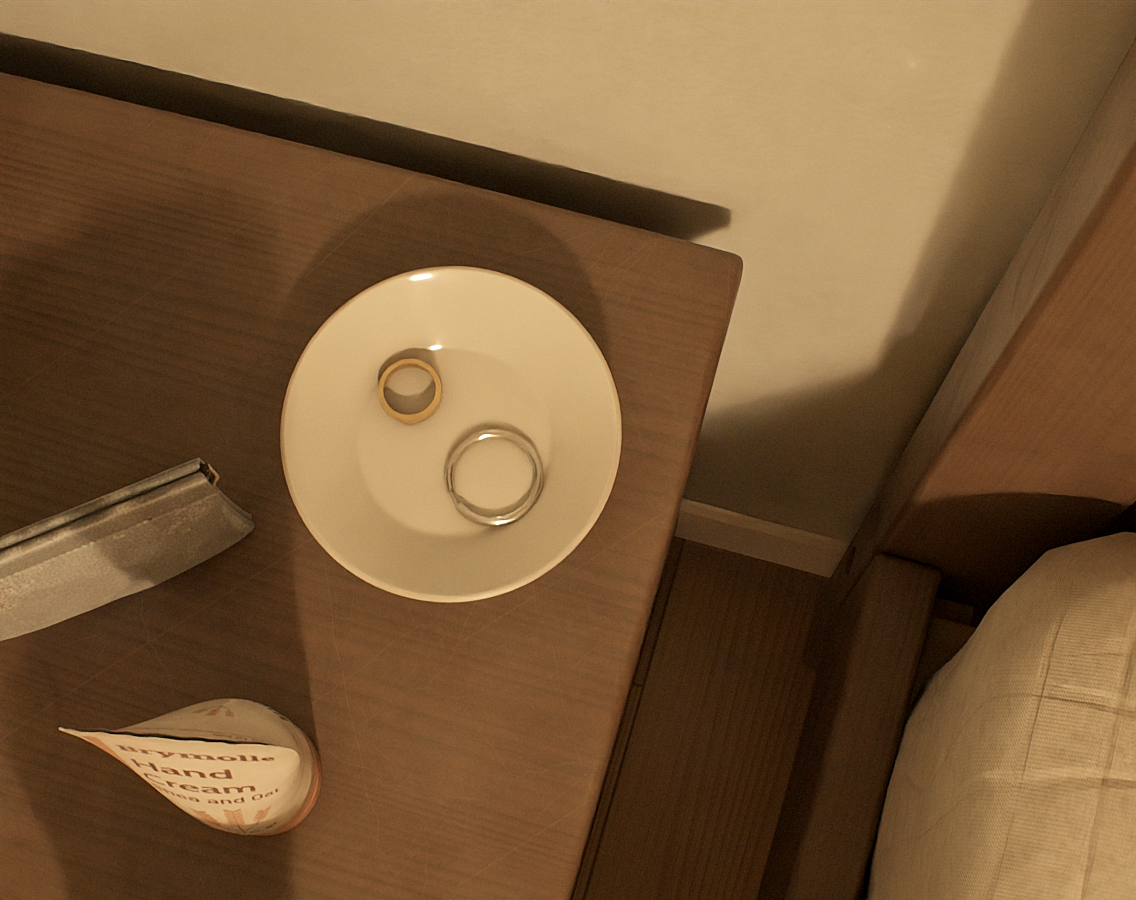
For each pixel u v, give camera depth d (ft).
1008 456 2.195
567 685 2.160
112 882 2.128
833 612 3.486
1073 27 1.665
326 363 2.175
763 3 1.795
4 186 2.302
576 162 2.324
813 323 2.655
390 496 2.183
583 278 2.256
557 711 2.154
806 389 2.965
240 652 2.178
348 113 2.371
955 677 2.470
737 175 2.223
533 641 2.171
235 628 2.184
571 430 2.174
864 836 2.760
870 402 2.936
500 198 2.280
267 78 2.329
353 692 2.165
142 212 2.289
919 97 1.892
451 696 2.161
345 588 2.190
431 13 2.021
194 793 1.867
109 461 2.228
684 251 2.259
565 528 2.127
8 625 2.079
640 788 4.082
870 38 1.801
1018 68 1.771
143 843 2.136
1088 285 1.632
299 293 2.262
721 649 4.137
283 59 2.256
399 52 2.145
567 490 2.153
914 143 2.000
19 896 2.127
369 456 2.193
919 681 2.966
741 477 3.628
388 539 2.154
